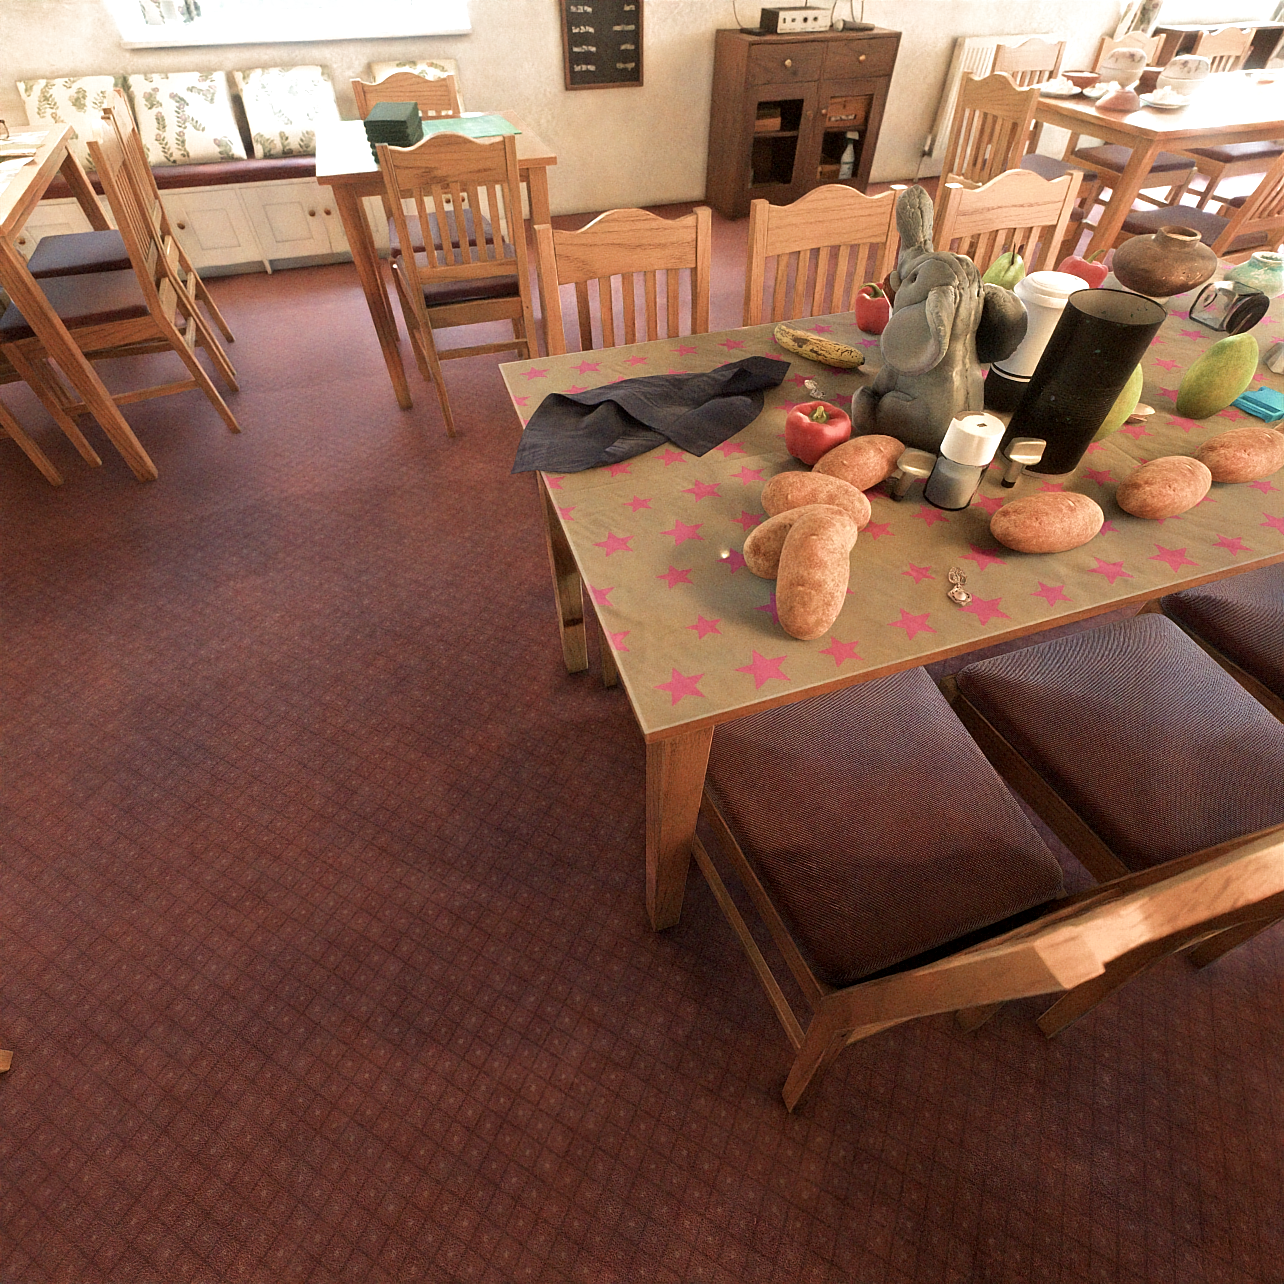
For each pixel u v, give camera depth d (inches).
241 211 121.02
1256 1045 41.65
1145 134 86.43
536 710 59.07
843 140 158.26
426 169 67.10
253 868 49.37
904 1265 34.93
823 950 29.04
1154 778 34.14
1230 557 29.37
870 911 29.90
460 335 110.76
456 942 45.82
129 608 67.73
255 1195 36.85
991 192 55.78
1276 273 44.31
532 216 82.16
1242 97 99.58
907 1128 38.84
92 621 66.50
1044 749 36.01
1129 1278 34.59
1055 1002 43.29
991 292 30.77
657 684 24.63
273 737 57.17
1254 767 34.58
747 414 37.13
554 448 35.27
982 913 30.20
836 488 29.15
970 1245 35.45
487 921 46.77
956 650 26.37
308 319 115.14
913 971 21.24
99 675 61.83
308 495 80.69
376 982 44.12
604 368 41.48
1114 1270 34.79
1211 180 124.55
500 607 67.77
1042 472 33.20
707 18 136.14
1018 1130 38.77
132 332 77.55
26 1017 42.78
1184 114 91.58
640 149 149.35
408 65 124.36
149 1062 41.08
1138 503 29.63
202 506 79.24
